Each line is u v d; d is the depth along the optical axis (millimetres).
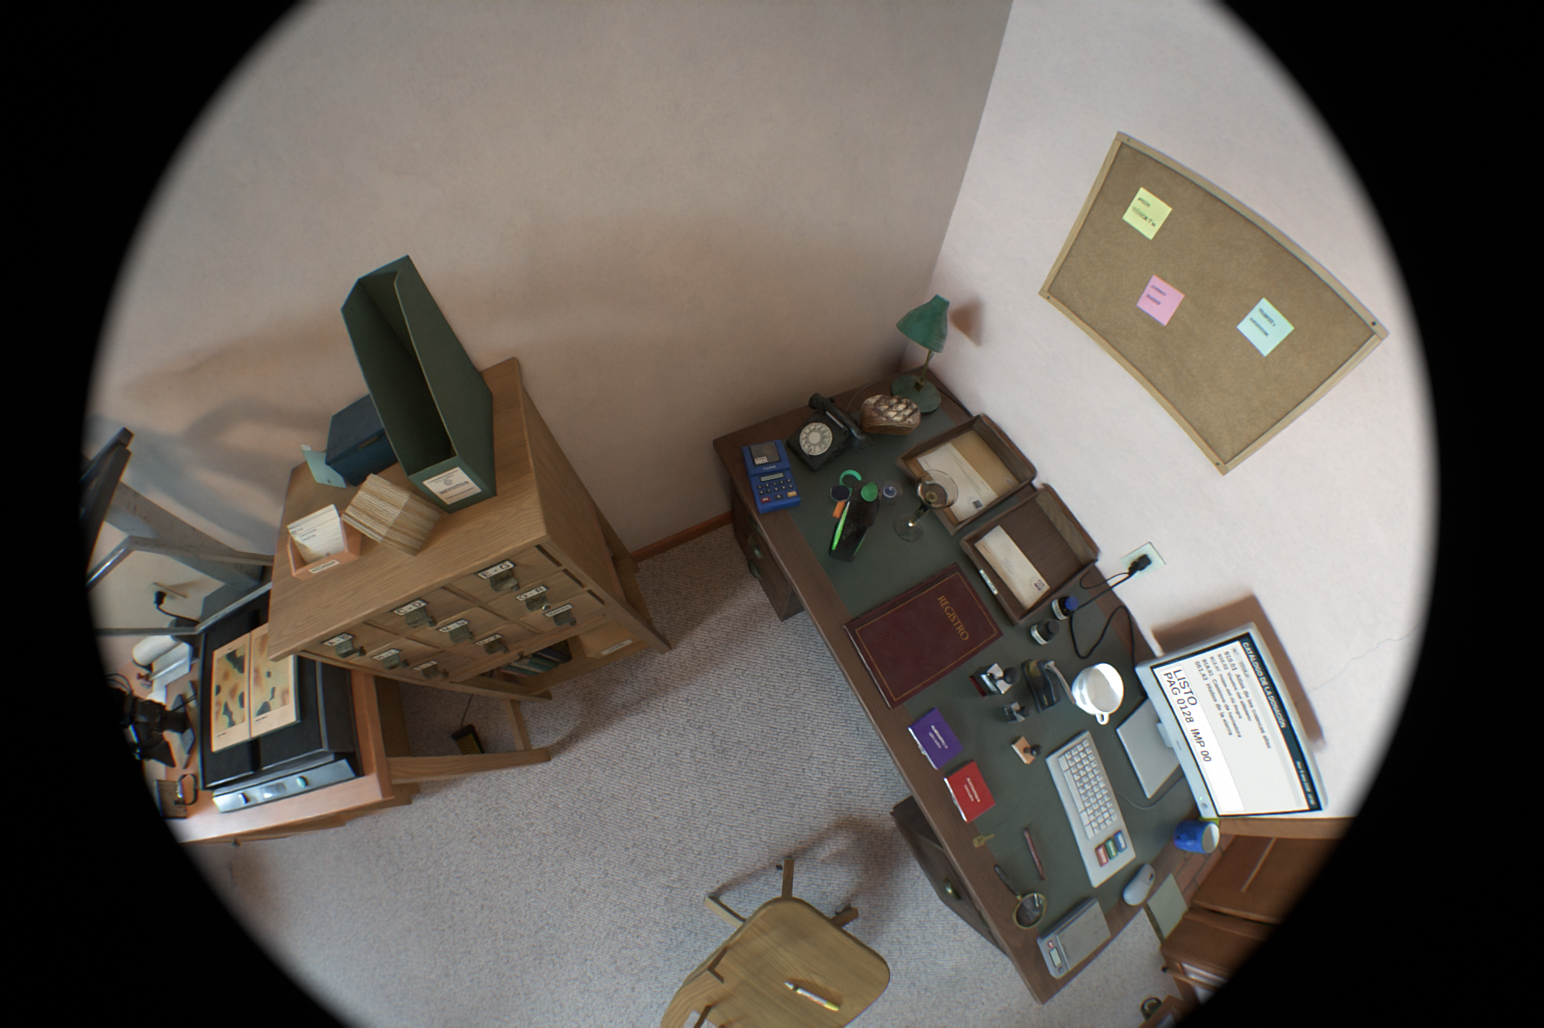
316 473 569
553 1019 737
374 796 509
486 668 900
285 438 552
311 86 218
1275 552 480
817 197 766
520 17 300
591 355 851
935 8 454
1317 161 196
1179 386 596
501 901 981
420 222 459
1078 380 836
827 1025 566
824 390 1382
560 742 1341
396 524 472
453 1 240
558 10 314
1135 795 637
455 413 501
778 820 1231
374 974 664
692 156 594
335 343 507
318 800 474
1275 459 450
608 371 910
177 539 400
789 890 983
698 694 1469
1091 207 600
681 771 1316
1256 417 462
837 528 971
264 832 608
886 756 1349
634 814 1222
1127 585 874
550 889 1037
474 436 551
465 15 263
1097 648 839
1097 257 647
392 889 910
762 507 1003
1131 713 744
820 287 993
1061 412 919
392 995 631
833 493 1042
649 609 1638
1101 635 853
